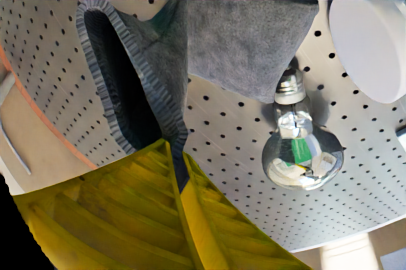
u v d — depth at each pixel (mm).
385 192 380
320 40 210
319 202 353
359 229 464
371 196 377
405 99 268
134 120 103
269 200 325
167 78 107
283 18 164
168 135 88
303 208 356
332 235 456
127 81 125
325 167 193
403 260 905
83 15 56
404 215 481
